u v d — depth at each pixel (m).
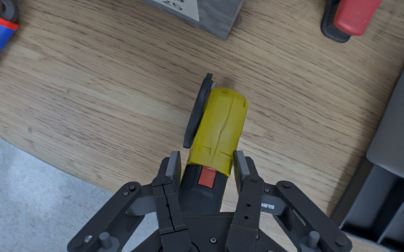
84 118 0.283
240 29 0.259
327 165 0.282
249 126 0.277
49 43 0.269
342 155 0.279
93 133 0.286
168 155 0.288
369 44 0.254
